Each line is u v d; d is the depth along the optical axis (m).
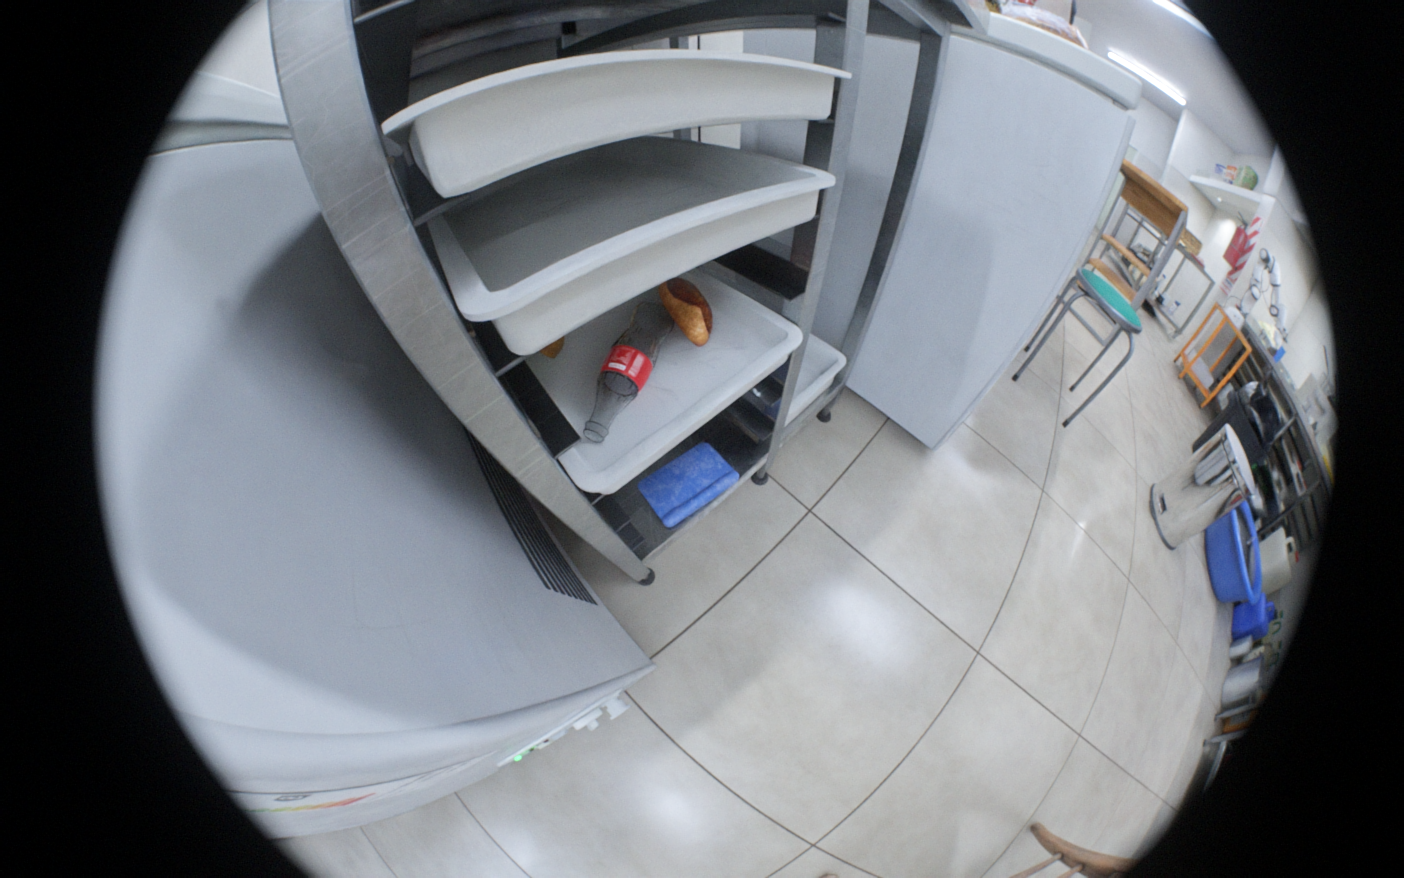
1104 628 0.419
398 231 0.084
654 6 0.335
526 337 0.155
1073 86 0.145
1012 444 0.791
